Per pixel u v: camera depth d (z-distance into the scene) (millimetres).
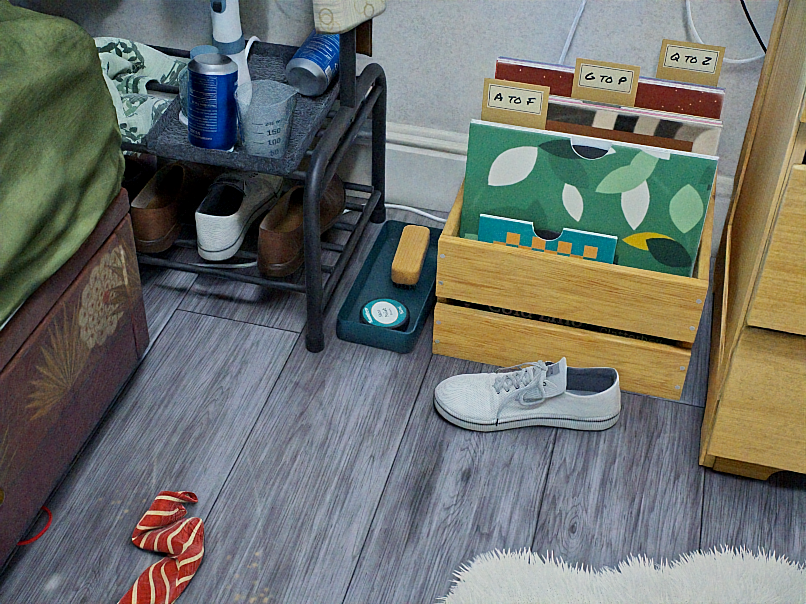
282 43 1780
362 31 1513
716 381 1414
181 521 1326
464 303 1610
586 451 1465
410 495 1400
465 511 1382
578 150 1442
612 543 1349
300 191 1748
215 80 1413
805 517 1388
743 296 1292
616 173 1443
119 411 1500
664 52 1540
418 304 1685
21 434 1213
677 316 1455
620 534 1360
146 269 1739
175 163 1697
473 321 1548
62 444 1312
